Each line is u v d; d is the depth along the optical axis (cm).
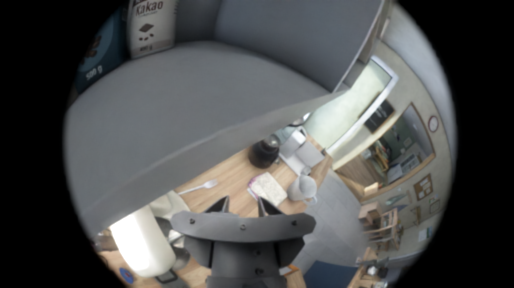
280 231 6.0
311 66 9.9
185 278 15.1
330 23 5.3
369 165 276.8
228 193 50.6
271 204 12.0
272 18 8.8
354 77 49.0
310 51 8.9
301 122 39.3
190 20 11.0
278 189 55.6
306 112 7.5
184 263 16.3
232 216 7.3
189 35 14.3
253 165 62.7
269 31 10.4
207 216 6.5
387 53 46.7
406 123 216.9
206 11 11.1
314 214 138.4
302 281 28.8
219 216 6.7
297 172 67.2
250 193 53.2
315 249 100.7
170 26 5.8
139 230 8.4
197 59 6.0
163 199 31.0
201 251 5.4
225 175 55.8
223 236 5.3
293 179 65.6
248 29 12.1
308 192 54.3
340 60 7.3
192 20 11.3
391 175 264.8
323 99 8.6
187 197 42.5
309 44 8.5
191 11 9.1
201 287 14.3
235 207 47.3
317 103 8.0
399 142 277.4
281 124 5.5
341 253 93.3
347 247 100.6
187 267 20.2
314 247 102.9
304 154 68.9
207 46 10.8
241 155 66.0
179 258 18.6
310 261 87.0
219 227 5.9
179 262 16.3
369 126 121.1
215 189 49.7
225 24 14.0
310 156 65.9
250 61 8.0
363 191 194.1
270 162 58.2
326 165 81.2
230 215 7.3
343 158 178.9
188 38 14.8
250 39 13.0
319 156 60.8
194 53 7.2
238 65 6.4
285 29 9.0
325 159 85.1
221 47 11.2
